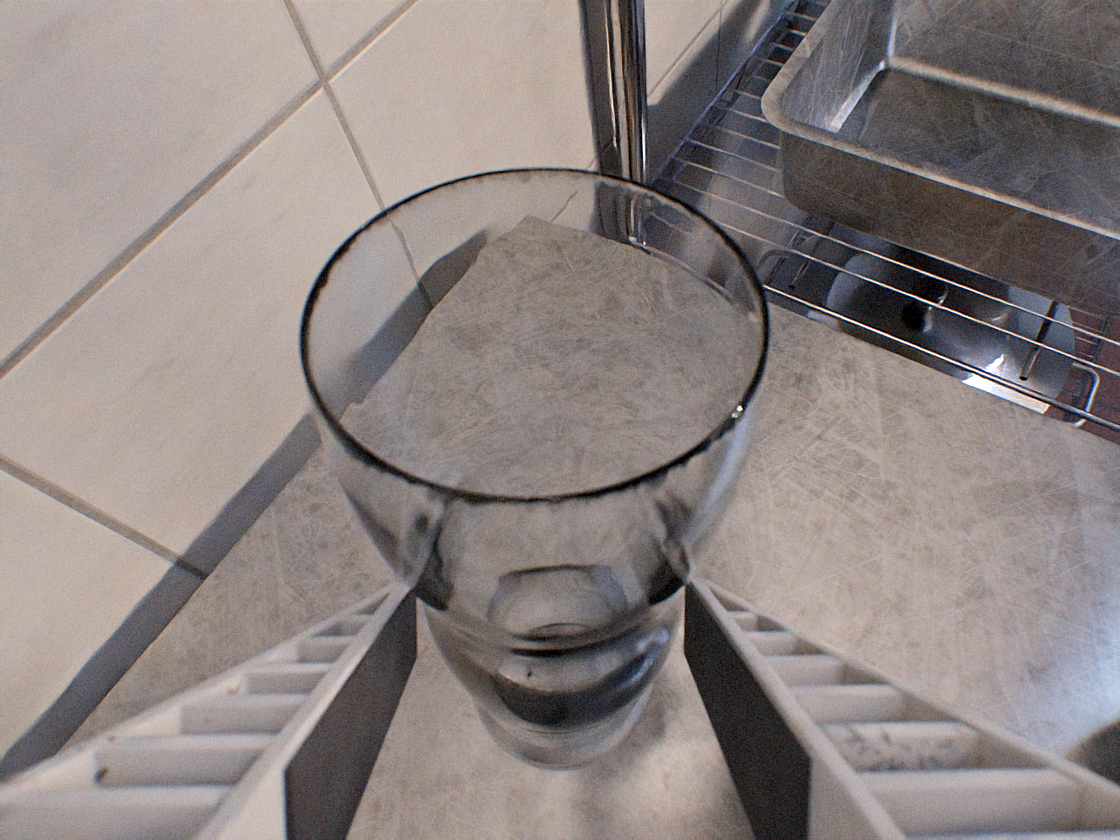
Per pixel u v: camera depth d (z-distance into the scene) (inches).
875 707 3.91
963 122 25.84
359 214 15.03
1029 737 11.53
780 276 36.53
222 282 12.92
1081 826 3.03
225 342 13.54
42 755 14.10
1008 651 12.15
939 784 3.02
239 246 12.90
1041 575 12.68
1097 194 23.75
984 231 20.91
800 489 13.85
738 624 5.25
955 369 32.26
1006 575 12.74
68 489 12.11
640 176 22.94
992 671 12.03
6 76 8.97
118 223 10.91
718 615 5.24
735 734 4.49
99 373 11.69
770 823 3.77
